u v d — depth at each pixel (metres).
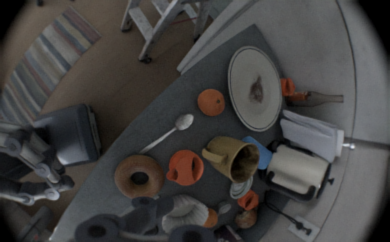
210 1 0.519
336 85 0.232
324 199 0.259
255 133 0.346
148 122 0.228
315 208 0.267
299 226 0.229
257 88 0.320
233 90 0.273
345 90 0.209
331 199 0.236
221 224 0.356
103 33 0.780
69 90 0.751
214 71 0.267
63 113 0.584
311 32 0.194
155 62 1.028
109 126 0.951
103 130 0.932
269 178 0.305
